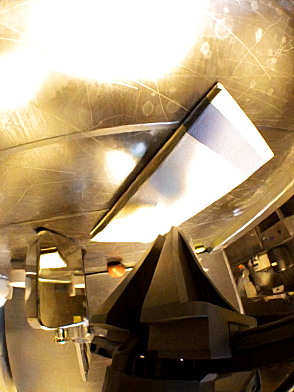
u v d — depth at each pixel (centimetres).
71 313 15.9
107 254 30.5
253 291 232.9
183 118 9.4
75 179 12.3
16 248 21.5
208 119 8.4
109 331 9.9
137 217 16.5
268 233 166.5
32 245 16.2
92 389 26.9
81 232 20.4
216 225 28.8
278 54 5.5
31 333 33.6
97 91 7.2
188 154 10.2
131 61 6.2
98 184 13.3
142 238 23.1
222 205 21.7
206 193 15.2
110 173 12.5
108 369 5.7
